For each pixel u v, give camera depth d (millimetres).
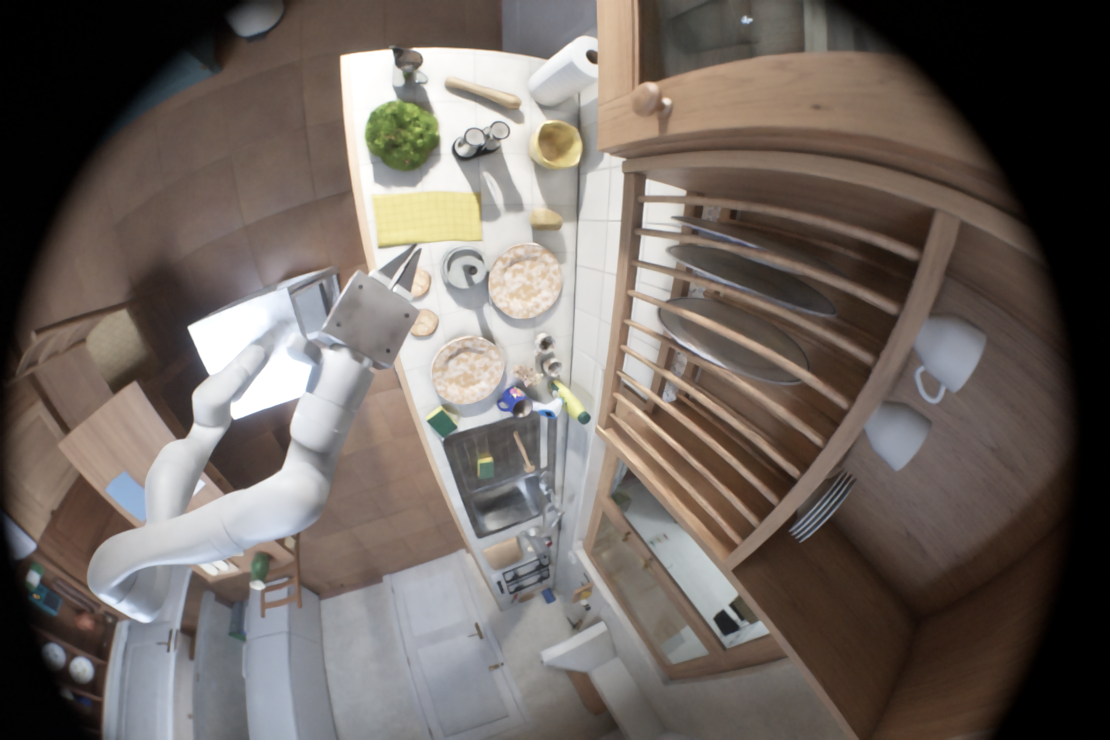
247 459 1396
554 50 431
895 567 228
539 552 1711
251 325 516
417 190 497
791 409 385
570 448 1344
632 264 324
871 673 157
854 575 267
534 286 804
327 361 248
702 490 417
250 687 1254
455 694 2024
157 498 198
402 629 2457
